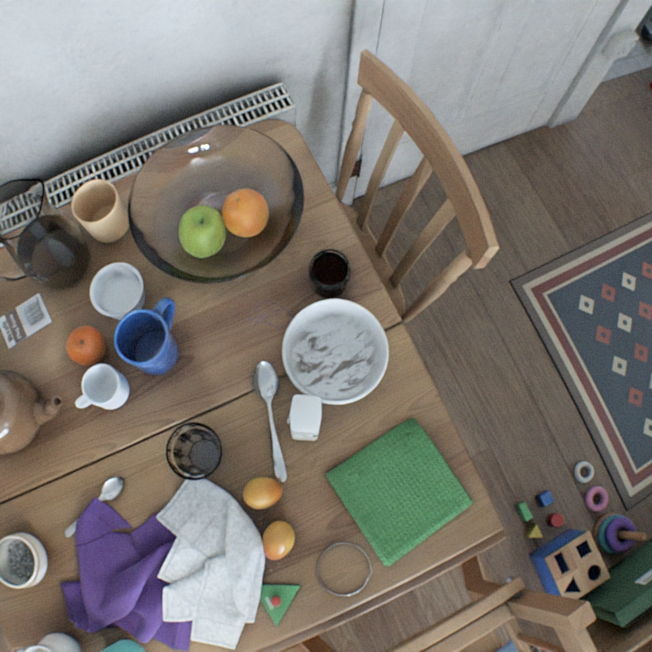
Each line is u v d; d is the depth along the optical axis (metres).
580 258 1.740
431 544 0.807
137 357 0.876
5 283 0.918
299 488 0.830
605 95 1.938
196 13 0.848
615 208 1.800
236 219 0.869
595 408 1.607
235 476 0.834
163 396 0.866
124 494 0.824
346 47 1.092
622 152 1.866
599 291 1.710
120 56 0.858
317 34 1.020
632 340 1.665
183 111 1.062
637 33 2.043
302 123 1.282
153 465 0.837
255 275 0.921
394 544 0.800
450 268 0.946
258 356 0.884
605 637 1.249
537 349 1.662
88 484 0.827
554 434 1.592
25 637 0.758
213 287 0.916
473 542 0.807
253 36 0.955
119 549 0.795
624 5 1.301
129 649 0.717
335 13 0.984
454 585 1.477
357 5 0.965
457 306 1.698
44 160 0.994
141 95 0.967
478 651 0.946
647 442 1.576
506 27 1.239
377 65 0.895
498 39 1.276
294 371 0.842
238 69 1.021
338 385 0.858
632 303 1.700
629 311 1.692
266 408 0.862
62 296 0.911
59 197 1.053
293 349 0.855
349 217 1.281
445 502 0.815
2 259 0.931
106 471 0.833
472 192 0.829
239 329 0.896
